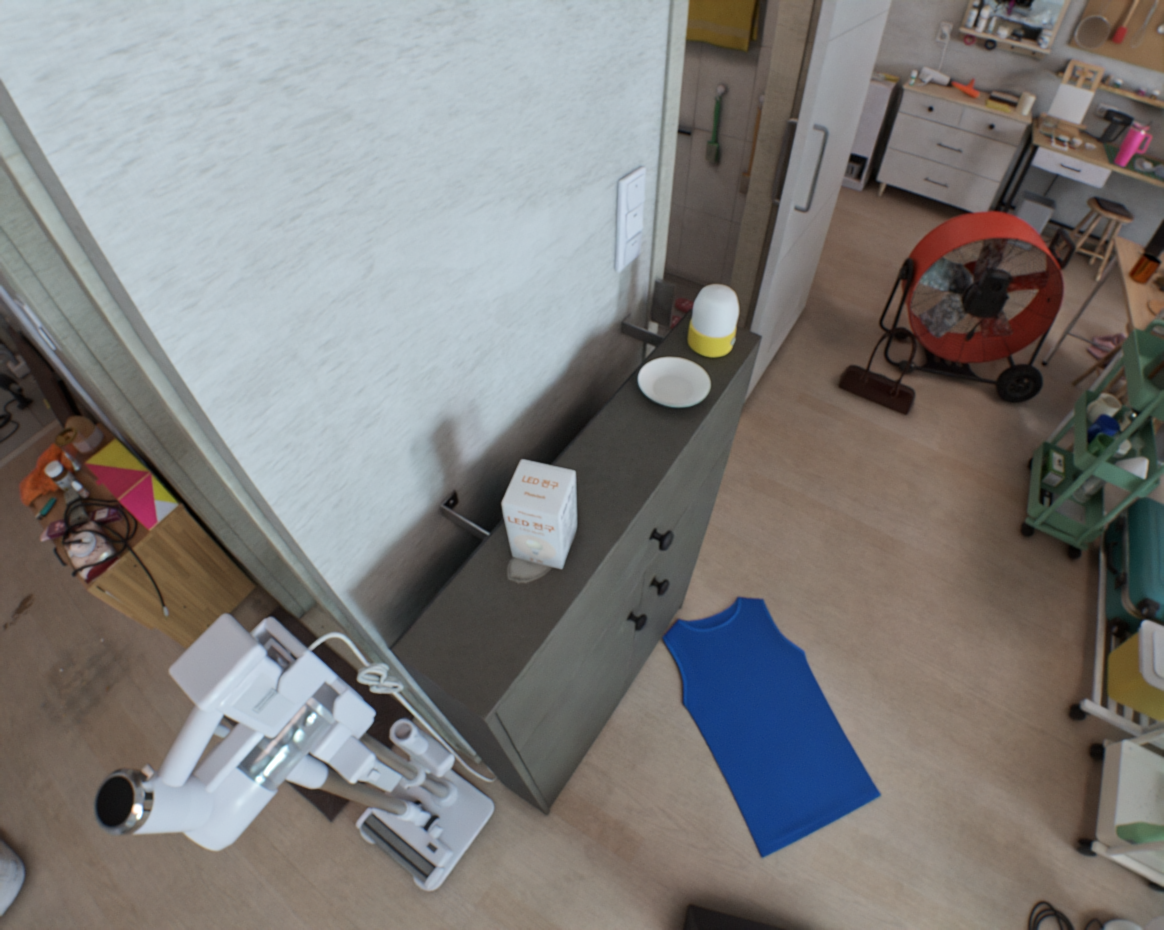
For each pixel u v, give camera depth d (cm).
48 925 113.3
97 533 130.8
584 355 97.2
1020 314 216.9
